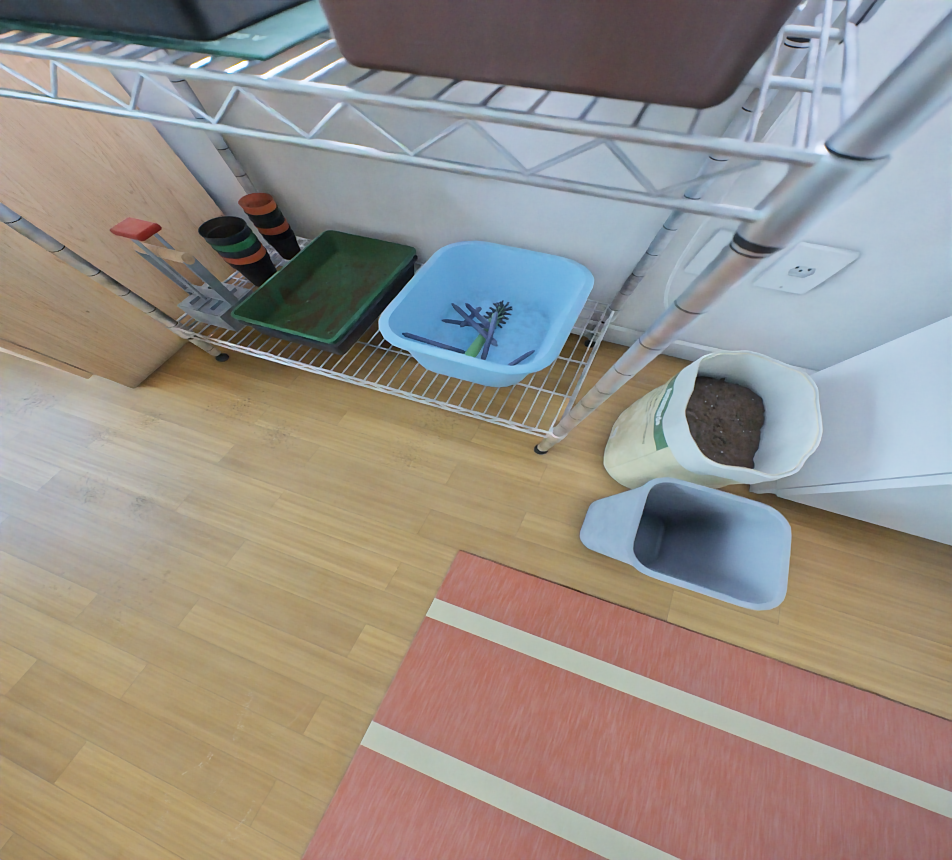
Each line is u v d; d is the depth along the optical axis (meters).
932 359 0.454
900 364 0.492
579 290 0.543
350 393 0.764
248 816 0.455
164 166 0.640
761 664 0.522
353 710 0.505
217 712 0.506
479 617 0.555
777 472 0.420
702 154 0.423
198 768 0.478
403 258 0.696
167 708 0.509
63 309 0.607
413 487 0.662
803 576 0.582
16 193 0.502
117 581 0.590
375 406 0.748
